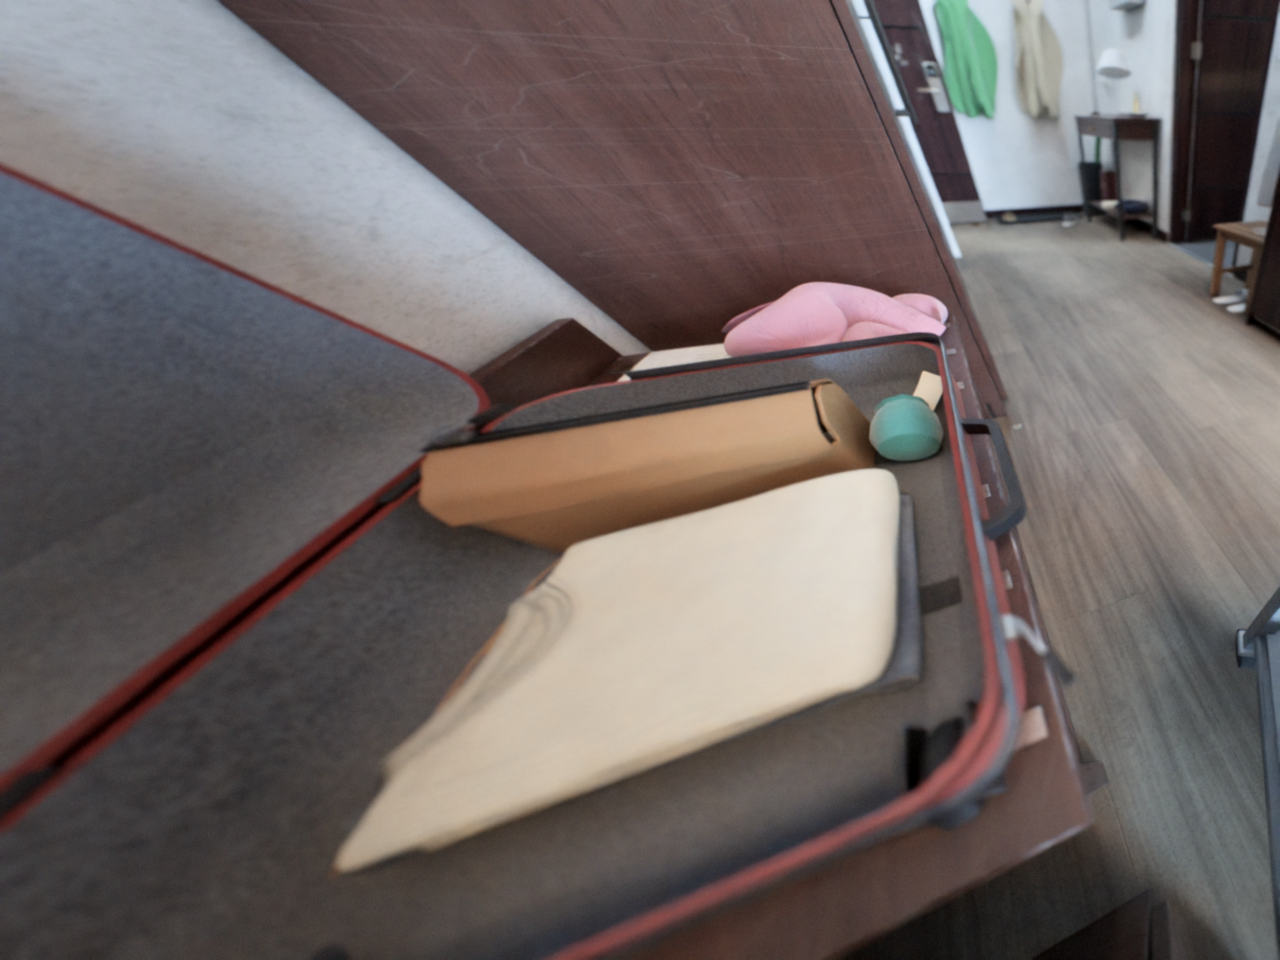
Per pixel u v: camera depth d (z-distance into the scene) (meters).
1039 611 0.691
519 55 0.526
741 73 0.602
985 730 0.204
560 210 0.637
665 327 0.797
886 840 0.249
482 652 0.277
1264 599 0.819
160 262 0.286
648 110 0.596
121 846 0.191
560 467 0.323
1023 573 0.395
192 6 0.422
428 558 0.315
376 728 0.260
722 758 0.257
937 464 0.466
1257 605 0.809
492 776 0.210
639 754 0.215
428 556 0.315
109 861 0.188
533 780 0.207
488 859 0.222
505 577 0.344
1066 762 0.280
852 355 0.514
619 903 0.208
